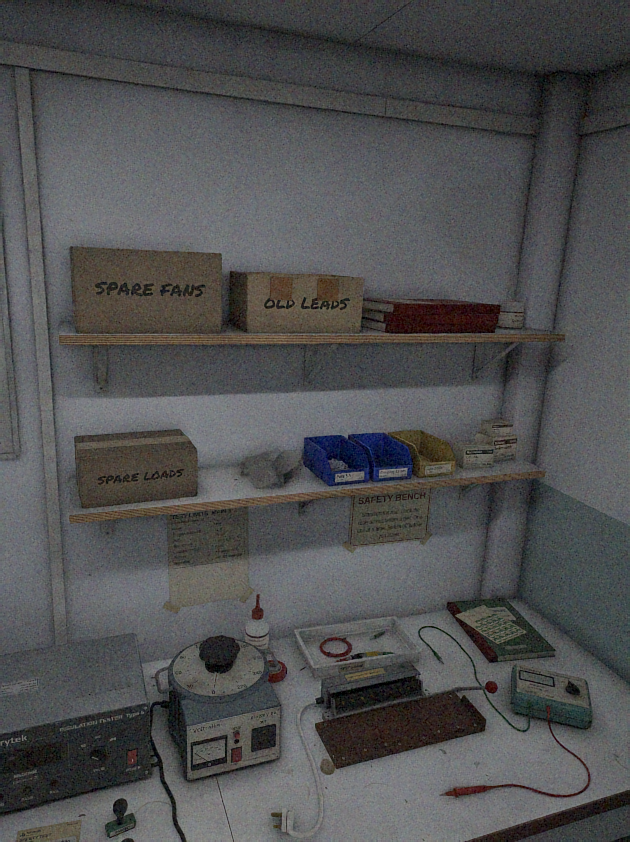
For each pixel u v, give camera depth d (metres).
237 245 1.482
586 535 1.713
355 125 1.508
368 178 1.551
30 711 1.175
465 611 1.862
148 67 1.315
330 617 1.841
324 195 1.524
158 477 1.346
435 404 1.783
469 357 1.783
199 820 1.169
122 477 1.315
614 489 1.616
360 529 1.799
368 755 1.316
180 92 1.361
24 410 1.411
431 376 1.755
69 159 1.320
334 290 1.360
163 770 1.276
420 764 1.318
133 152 1.358
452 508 1.896
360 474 1.506
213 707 1.254
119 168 1.356
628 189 1.534
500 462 1.724
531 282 1.721
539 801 1.243
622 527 1.599
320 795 1.224
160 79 1.327
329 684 1.460
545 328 1.775
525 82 1.632
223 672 1.339
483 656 1.687
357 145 1.522
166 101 1.356
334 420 1.685
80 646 1.369
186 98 1.368
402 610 1.927
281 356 1.588
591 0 1.180
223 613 1.714
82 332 1.203
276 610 1.770
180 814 1.180
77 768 1.187
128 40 1.305
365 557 1.831
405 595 1.917
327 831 1.157
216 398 1.557
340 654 1.651
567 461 1.764
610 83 1.571
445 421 1.809
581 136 1.663
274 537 1.710
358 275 1.605
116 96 1.321
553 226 1.700
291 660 1.635
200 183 1.420
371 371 1.687
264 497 1.407
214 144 1.410
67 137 1.309
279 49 1.408
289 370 1.605
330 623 1.846
